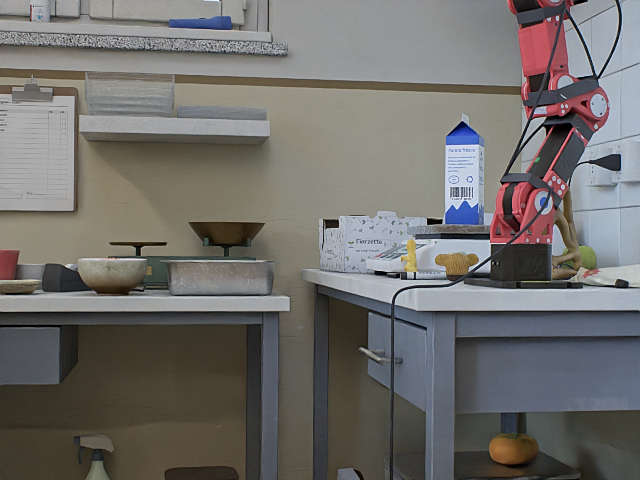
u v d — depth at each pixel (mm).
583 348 1465
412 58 2641
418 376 1467
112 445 2411
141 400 2527
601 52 2189
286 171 2587
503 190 1517
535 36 1522
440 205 2652
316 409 2502
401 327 1577
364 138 2620
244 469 2568
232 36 2546
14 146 2466
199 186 2552
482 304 1381
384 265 1898
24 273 2288
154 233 2533
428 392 1409
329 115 2606
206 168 2555
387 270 1866
